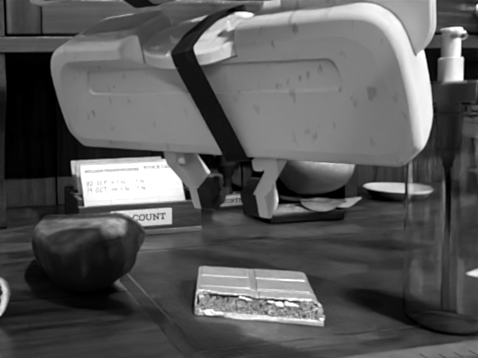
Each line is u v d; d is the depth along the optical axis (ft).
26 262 1.647
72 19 1.805
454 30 1.066
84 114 1.113
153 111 0.999
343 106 0.778
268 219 2.065
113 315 1.216
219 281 1.264
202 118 0.939
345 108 0.778
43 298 1.334
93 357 1.017
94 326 1.158
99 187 2.000
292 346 1.038
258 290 1.208
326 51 0.753
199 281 1.277
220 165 2.359
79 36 1.050
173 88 0.955
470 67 2.944
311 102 0.805
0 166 2.052
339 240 1.798
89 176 2.011
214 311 1.193
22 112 2.509
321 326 1.123
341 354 1.001
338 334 1.084
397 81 0.718
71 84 1.080
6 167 2.513
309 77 0.796
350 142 0.798
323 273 1.464
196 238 1.878
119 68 0.996
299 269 1.504
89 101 1.087
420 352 0.999
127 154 2.617
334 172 2.092
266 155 0.901
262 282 1.249
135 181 2.032
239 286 1.227
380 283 1.374
